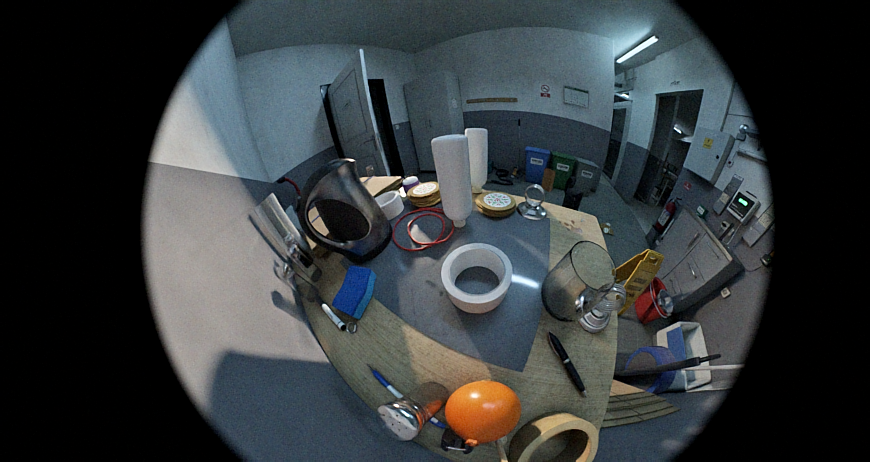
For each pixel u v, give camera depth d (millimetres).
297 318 139
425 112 2000
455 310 204
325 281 253
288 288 184
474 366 138
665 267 385
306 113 712
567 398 66
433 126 2151
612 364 70
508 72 1324
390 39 758
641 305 439
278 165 670
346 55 606
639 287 414
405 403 53
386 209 380
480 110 2031
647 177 1313
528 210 346
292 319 121
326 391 55
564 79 991
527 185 2150
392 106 1792
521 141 2117
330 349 137
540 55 866
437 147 212
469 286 233
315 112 810
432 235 335
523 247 279
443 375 130
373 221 278
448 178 245
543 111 1565
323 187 174
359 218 245
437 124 2097
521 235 303
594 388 57
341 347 146
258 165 309
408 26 571
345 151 1400
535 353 135
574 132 1514
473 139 343
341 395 67
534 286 214
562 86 1096
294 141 748
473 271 254
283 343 60
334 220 213
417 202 423
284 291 157
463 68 1511
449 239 320
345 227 229
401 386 114
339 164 189
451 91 1692
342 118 1027
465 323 187
